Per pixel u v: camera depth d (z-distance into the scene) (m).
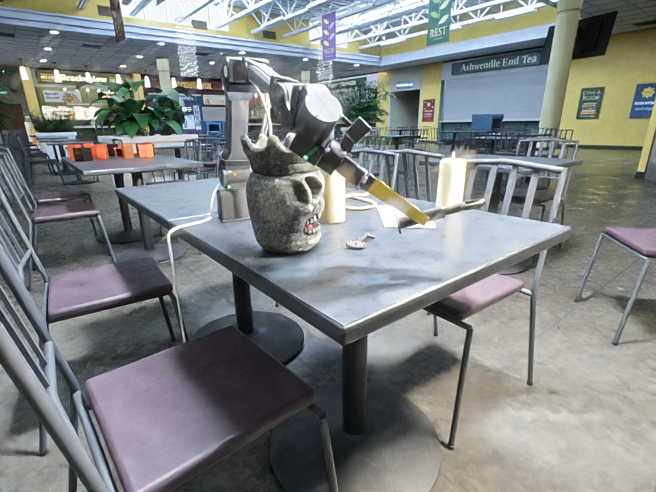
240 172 1.006
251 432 0.689
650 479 1.076
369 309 0.531
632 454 1.158
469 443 1.207
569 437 1.223
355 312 0.523
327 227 0.954
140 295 1.273
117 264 1.520
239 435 0.676
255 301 2.202
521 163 1.320
